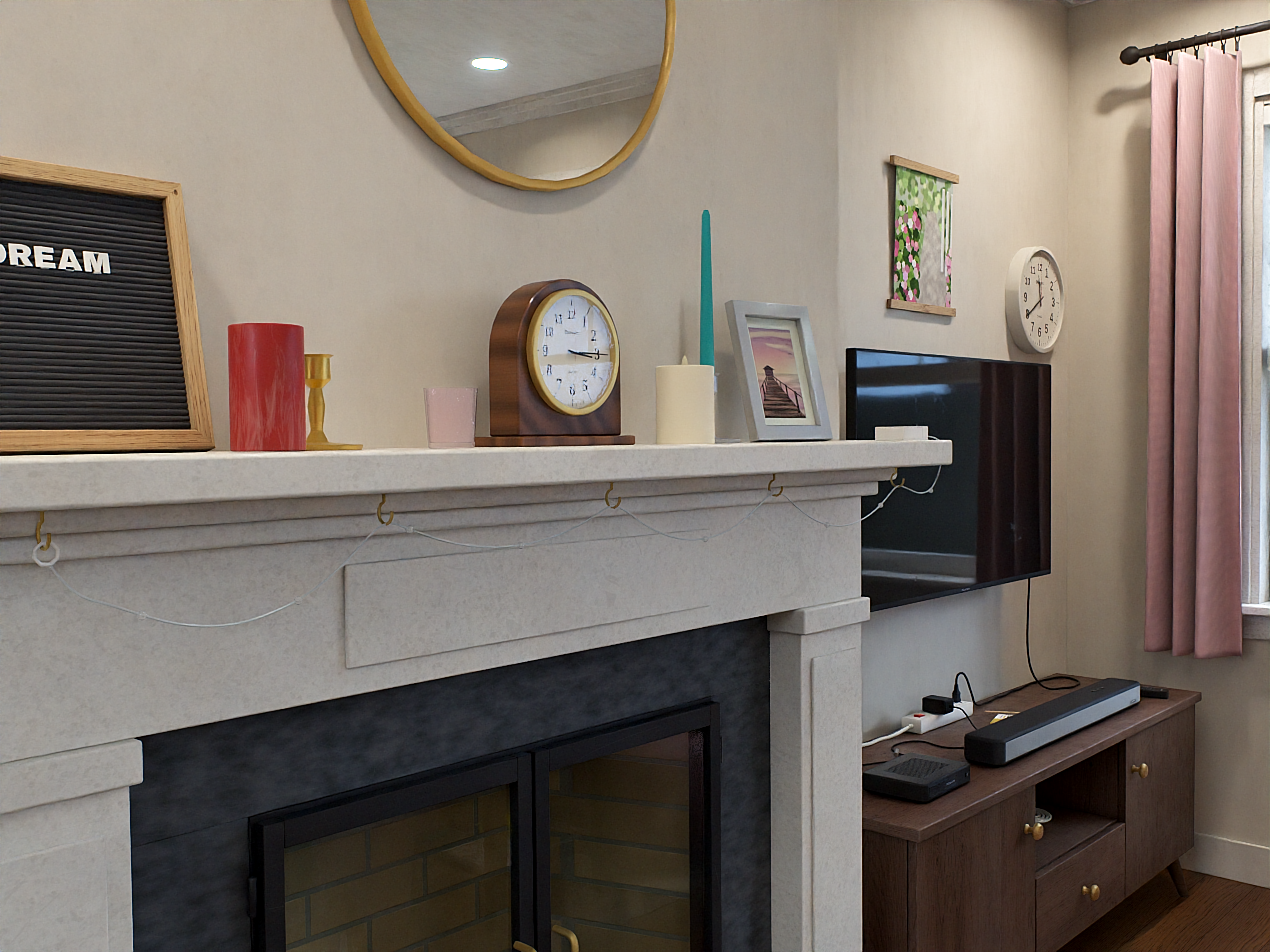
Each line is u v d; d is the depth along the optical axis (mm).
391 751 1371
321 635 1232
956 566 2813
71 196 1093
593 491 1436
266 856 1232
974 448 2869
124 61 1146
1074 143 3569
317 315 1305
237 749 1231
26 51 1081
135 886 1155
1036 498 3124
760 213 1883
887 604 2590
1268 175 3258
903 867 2149
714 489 1607
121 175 1122
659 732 1677
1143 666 3481
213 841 1213
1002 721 2649
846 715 1945
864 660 2801
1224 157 3198
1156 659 3455
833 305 2038
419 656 1316
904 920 2151
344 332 1330
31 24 1083
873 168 2794
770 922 1914
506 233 1500
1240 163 3192
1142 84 3429
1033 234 3421
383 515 1252
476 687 1462
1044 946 2530
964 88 3108
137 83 1155
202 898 1205
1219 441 3213
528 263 1528
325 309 1312
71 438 1040
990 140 3219
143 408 1105
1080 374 3580
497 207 1489
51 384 1046
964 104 3110
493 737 1483
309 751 1293
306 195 1292
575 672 1585
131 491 939
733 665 1833
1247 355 3248
